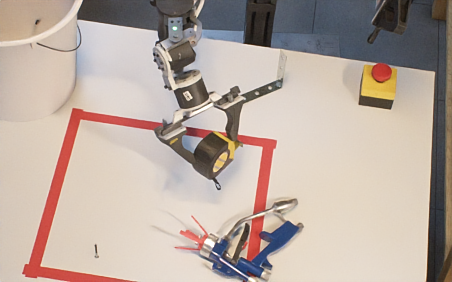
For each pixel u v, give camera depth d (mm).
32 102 2011
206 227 1934
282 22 3306
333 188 2000
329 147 2059
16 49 1864
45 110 2052
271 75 2164
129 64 2164
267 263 1872
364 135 2081
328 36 2634
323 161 2038
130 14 3296
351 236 1937
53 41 1898
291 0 3366
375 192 1999
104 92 2116
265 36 2322
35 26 2151
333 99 2133
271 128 2081
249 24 2278
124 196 1967
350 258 1908
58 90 2031
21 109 2023
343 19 3326
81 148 2029
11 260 1873
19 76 1932
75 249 1893
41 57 1910
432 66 3223
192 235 1865
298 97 2132
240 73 2164
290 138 2068
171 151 2035
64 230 1916
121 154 2025
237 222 1915
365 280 1882
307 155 2045
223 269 1858
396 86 2162
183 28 1830
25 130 2049
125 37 2209
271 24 2277
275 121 2092
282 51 2071
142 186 1982
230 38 2615
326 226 1948
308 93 2140
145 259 1887
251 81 2152
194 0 1879
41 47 1887
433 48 3269
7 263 1869
